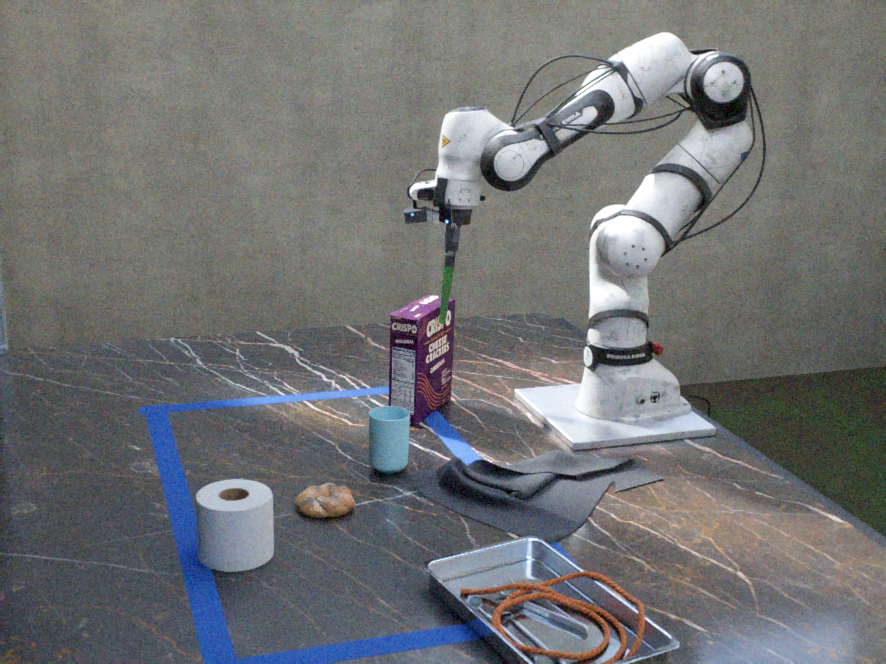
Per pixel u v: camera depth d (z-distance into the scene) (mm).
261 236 4323
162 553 1753
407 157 4413
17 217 4037
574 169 4642
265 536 1719
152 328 4293
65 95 3974
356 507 1918
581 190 4677
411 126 4383
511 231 4632
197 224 4237
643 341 2266
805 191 5009
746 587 1701
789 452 4407
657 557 1781
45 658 1484
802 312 5183
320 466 2070
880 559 1794
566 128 2084
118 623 1566
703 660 1518
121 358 2598
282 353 2660
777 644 1559
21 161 3989
